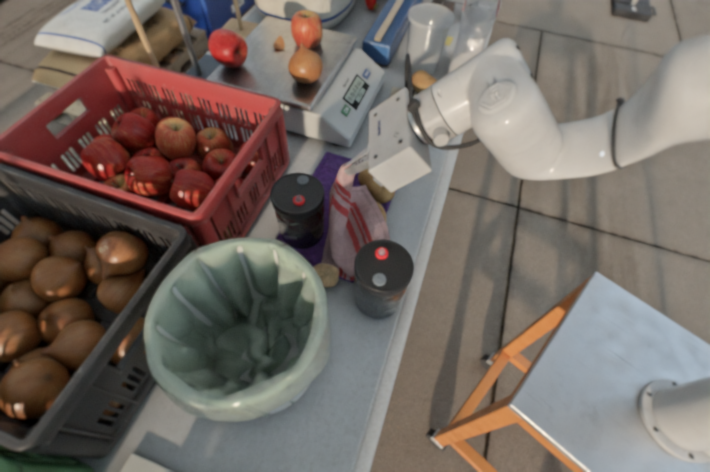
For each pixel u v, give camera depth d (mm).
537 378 654
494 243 1634
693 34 2672
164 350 442
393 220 768
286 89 815
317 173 826
